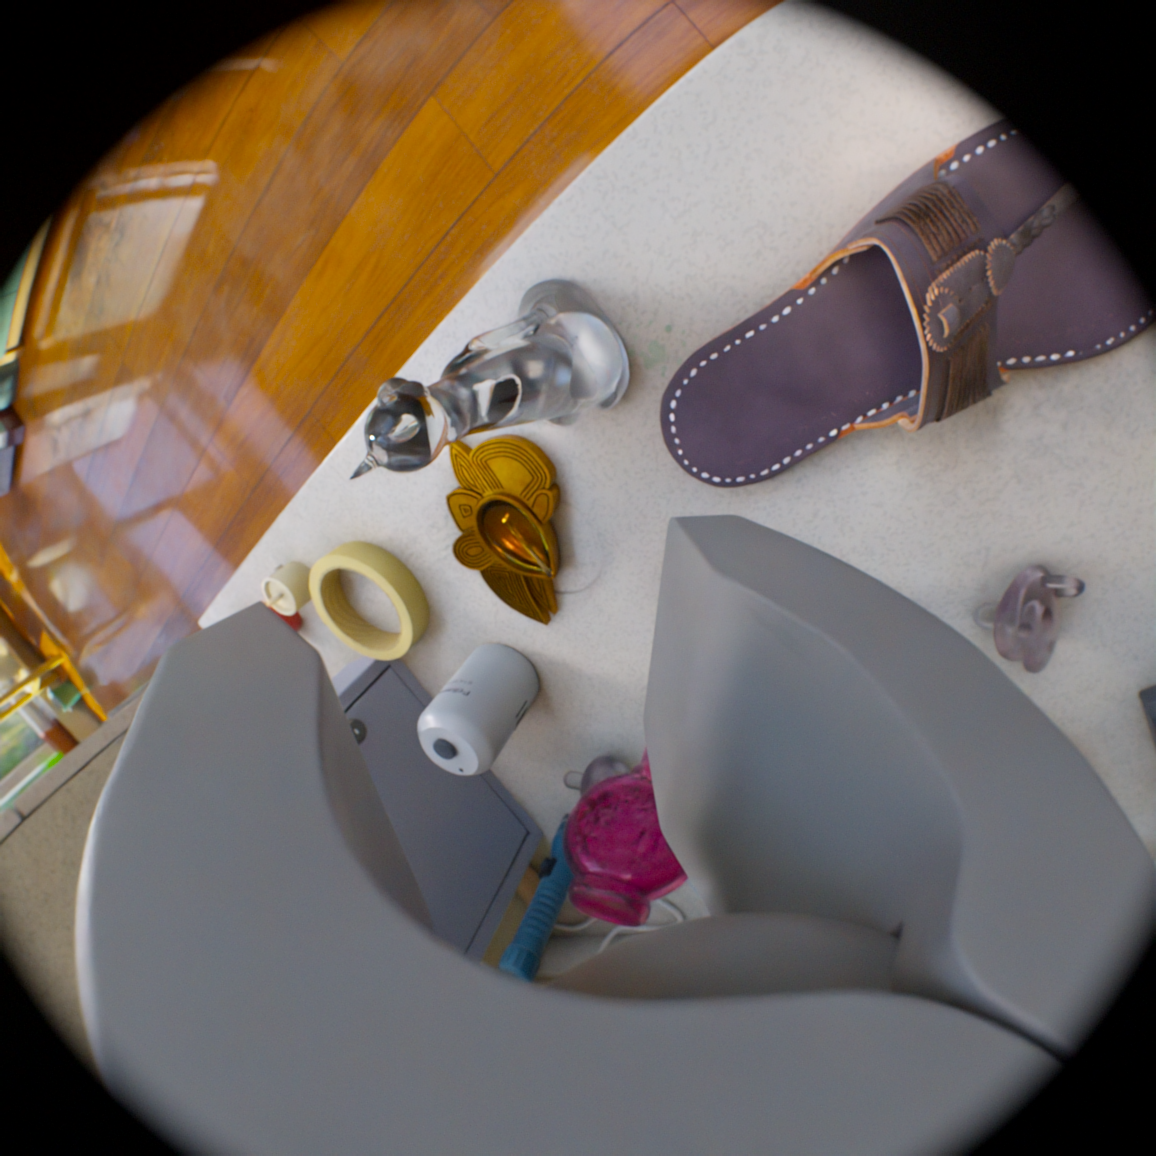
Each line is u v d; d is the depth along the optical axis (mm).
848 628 65
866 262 221
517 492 346
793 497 299
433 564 423
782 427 269
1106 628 270
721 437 282
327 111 1024
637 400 301
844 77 192
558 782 518
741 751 87
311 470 1595
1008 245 163
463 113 956
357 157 1064
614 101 870
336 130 1043
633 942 50
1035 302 205
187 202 1246
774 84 203
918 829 51
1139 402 211
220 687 64
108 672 3084
